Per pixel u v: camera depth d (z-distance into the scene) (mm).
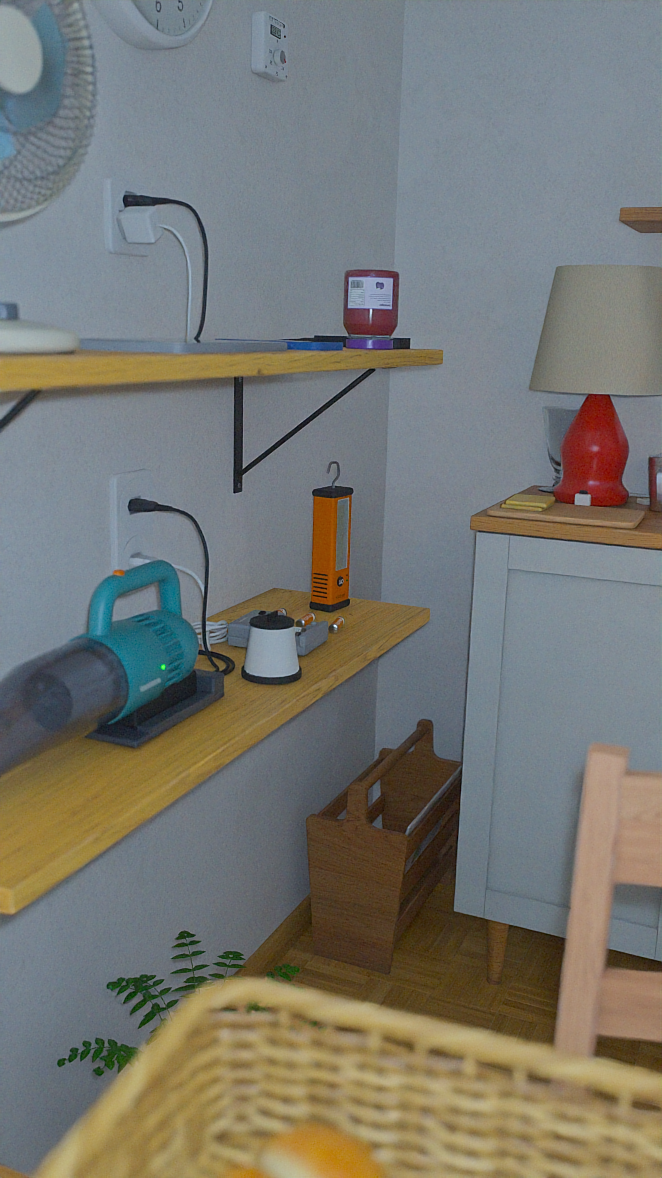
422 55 2061
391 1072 523
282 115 1668
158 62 1358
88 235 1272
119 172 1312
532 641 1772
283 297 1744
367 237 2026
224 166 1531
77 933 1426
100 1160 452
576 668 1751
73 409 1286
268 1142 483
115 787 1030
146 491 1431
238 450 1660
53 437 1258
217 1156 536
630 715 1731
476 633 1799
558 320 1803
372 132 1989
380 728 2392
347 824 1962
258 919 1947
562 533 1699
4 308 870
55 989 1396
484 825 1865
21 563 1233
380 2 1952
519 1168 501
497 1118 505
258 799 1886
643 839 802
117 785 1034
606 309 1754
